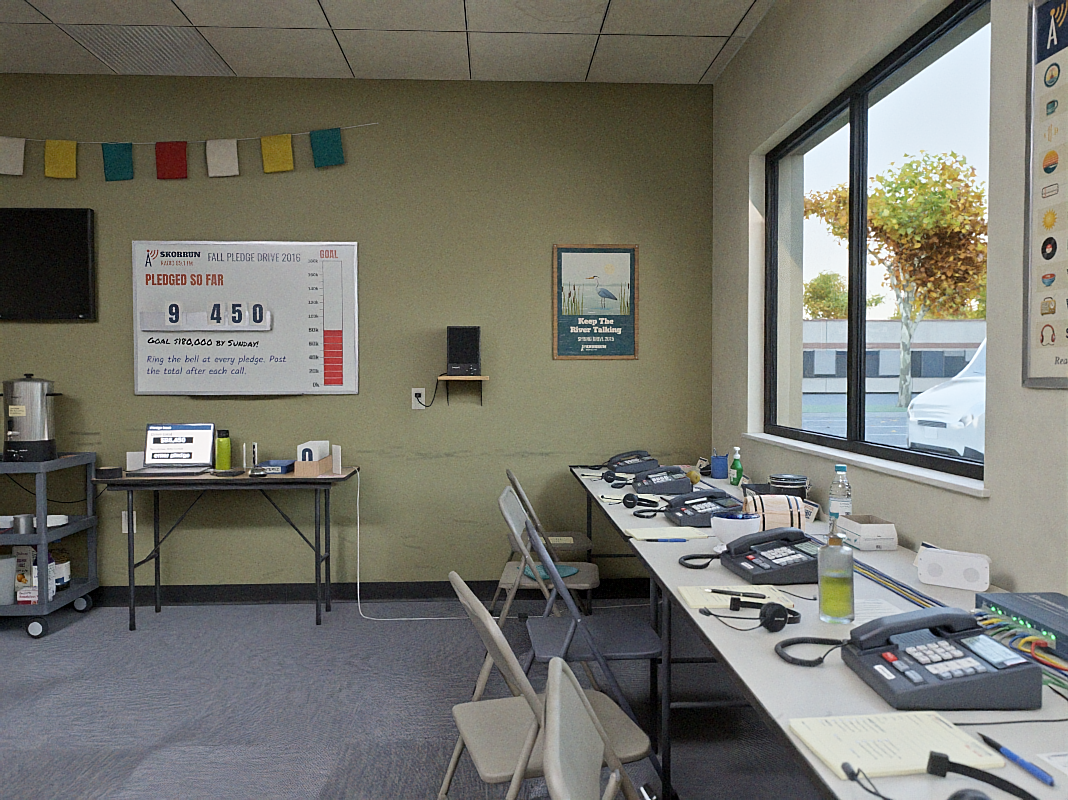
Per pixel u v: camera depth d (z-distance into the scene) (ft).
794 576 5.979
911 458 7.867
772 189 11.958
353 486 13.945
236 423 13.813
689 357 14.174
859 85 8.958
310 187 13.757
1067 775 3.146
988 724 3.599
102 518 13.747
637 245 14.028
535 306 14.011
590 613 13.241
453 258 13.915
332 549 13.960
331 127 13.745
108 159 13.549
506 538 14.107
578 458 14.129
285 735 8.838
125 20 11.440
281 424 13.852
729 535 6.903
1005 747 3.316
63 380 13.646
